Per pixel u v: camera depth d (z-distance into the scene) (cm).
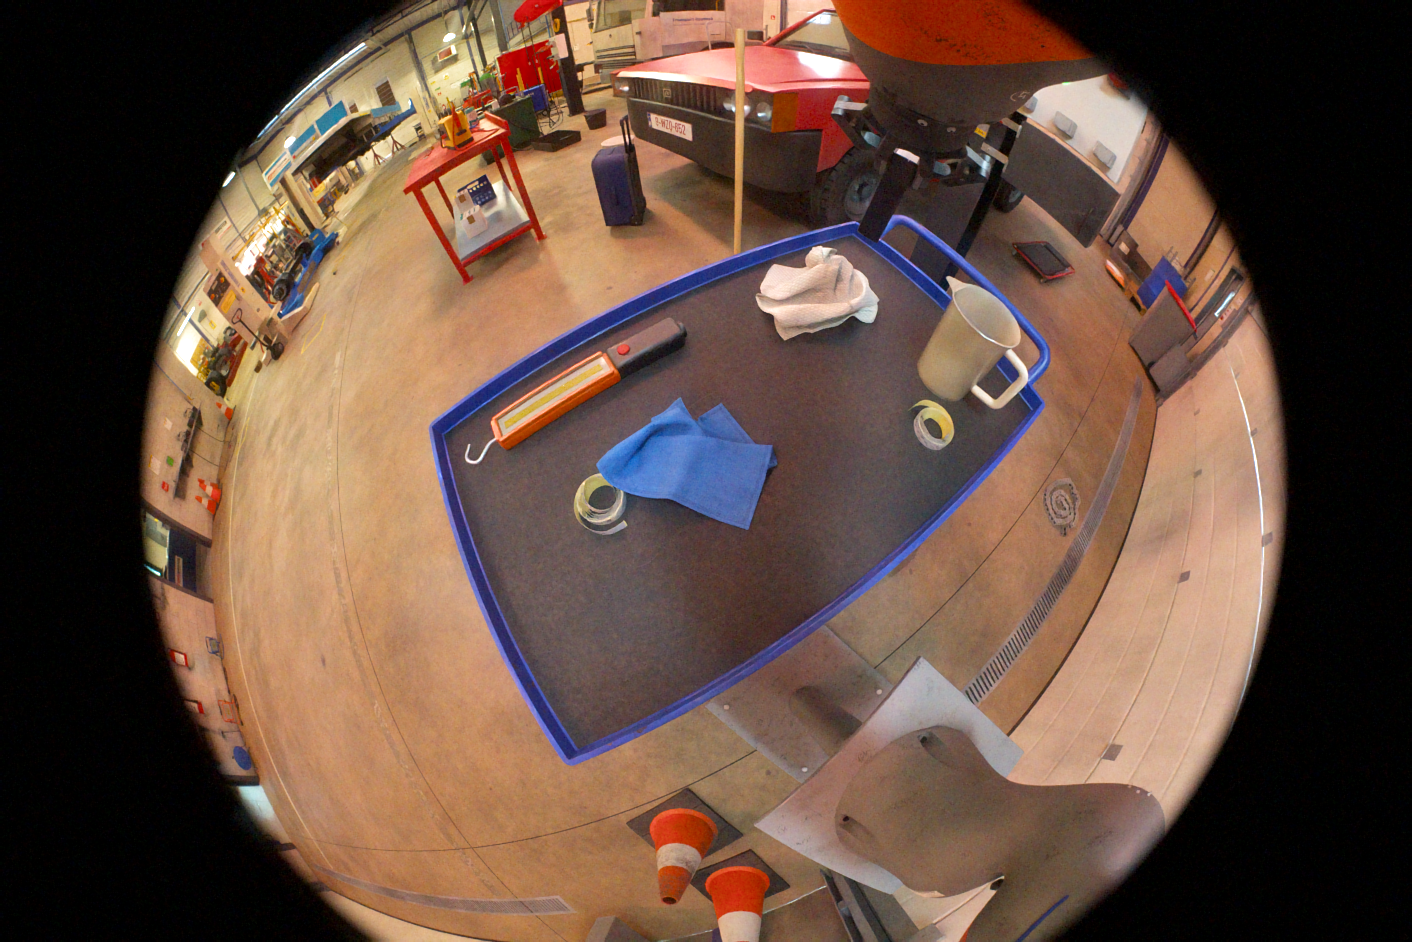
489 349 166.6
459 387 159.2
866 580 38.7
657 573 41.4
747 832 92.6
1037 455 139.7
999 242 207.4
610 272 181.6
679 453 42.9
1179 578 55.6
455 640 118.0
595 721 35.4
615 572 41.4
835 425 47.2
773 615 39.5
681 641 38.7
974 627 115.7
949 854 16.3
